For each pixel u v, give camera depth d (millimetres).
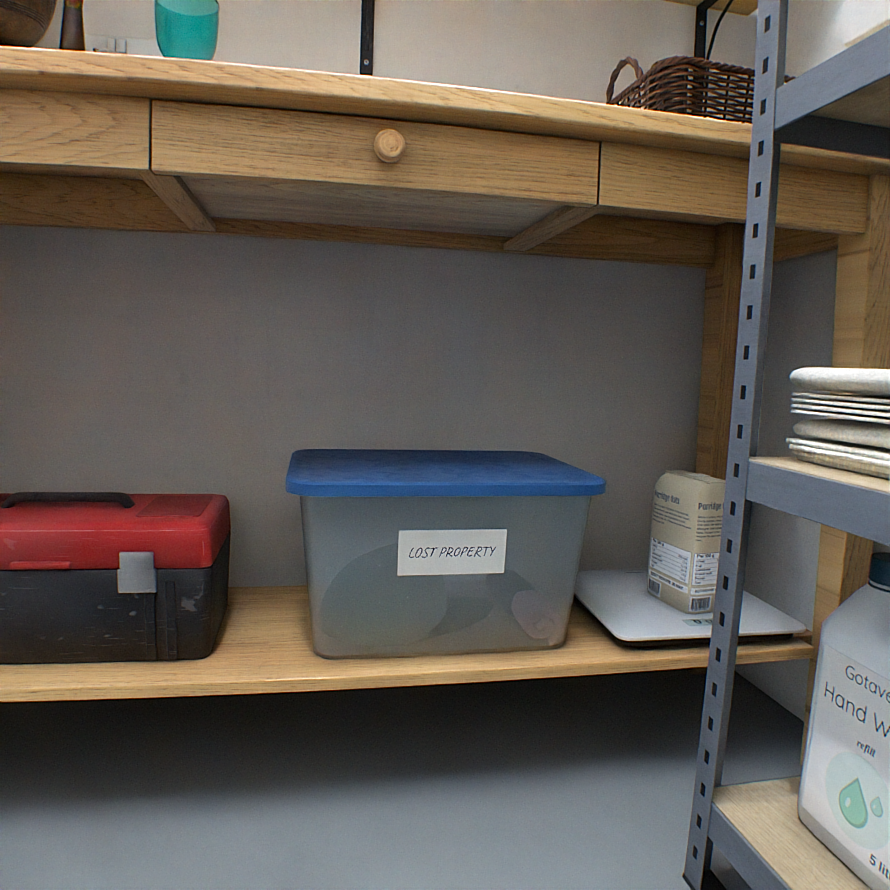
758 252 642
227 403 1138
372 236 1081
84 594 797
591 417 1264
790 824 672
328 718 1086
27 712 1052
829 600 929
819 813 644
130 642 817
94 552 792
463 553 854
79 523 795
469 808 872
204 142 694
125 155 681
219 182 776
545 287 1215
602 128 734
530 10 1145
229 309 1118
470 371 1209
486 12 1132
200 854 765
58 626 797
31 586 783
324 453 1050
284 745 1002
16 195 974
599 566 1308
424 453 1090
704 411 1239
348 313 1156
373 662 854
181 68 642
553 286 1218
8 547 773
